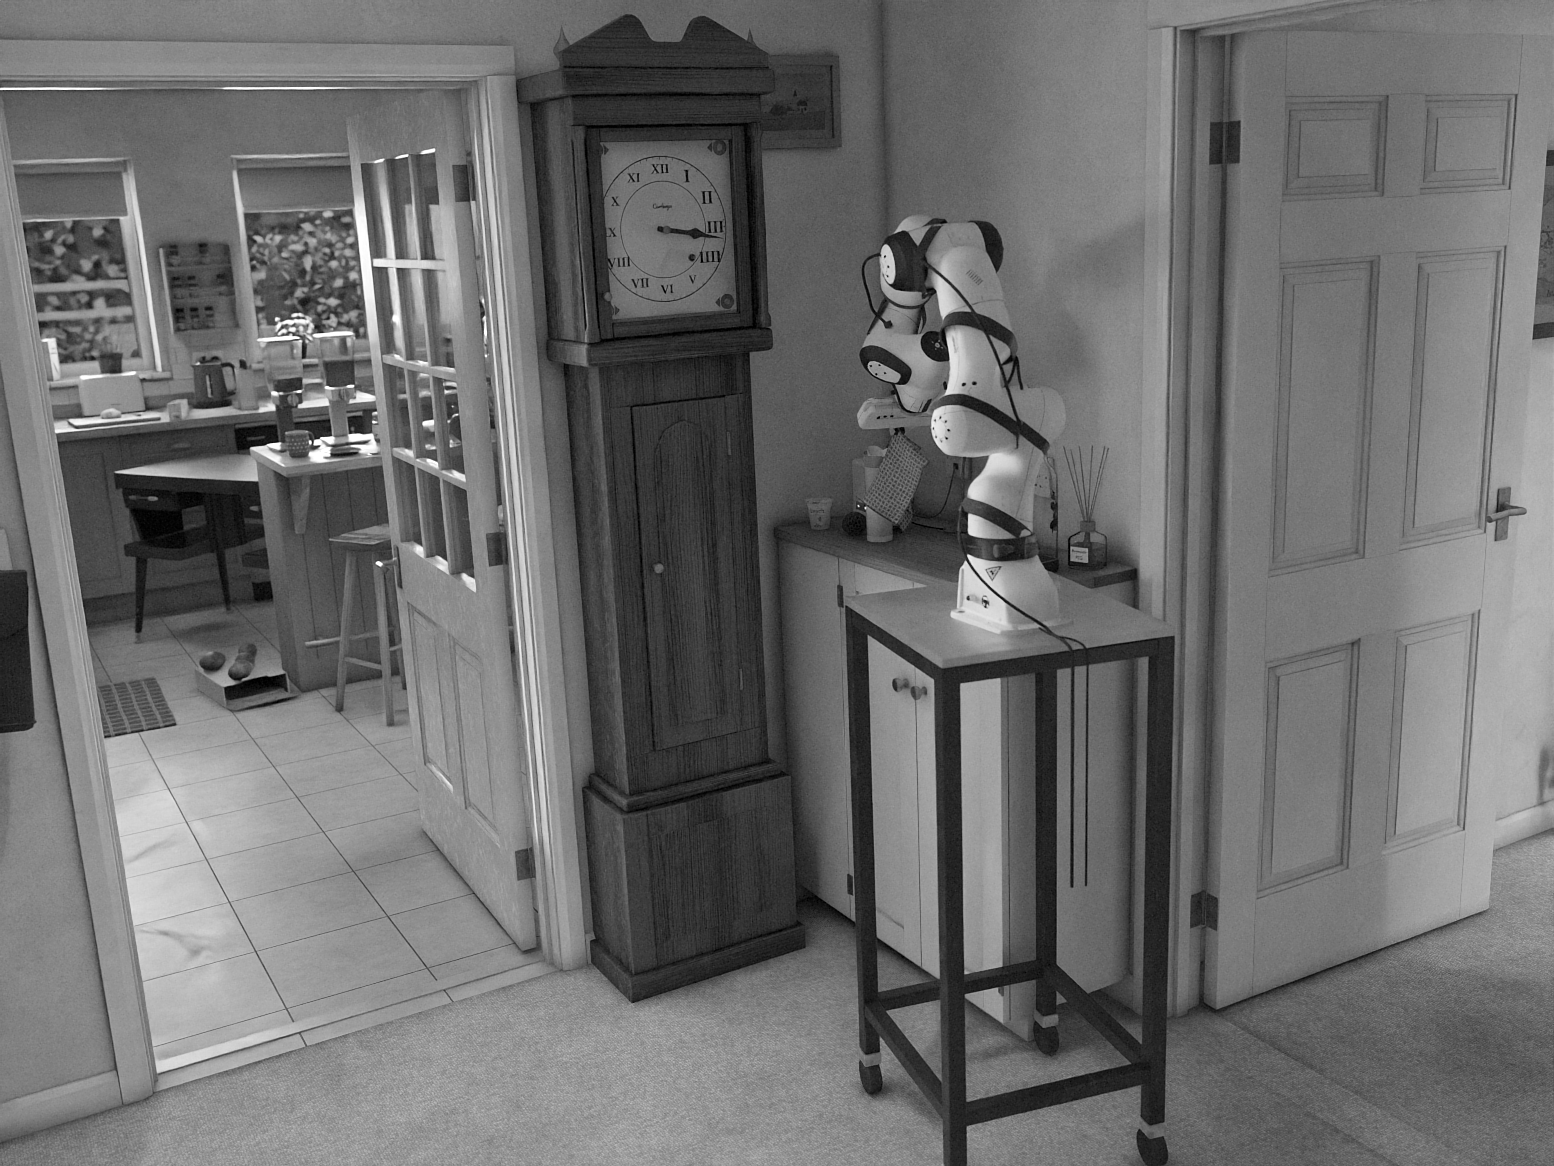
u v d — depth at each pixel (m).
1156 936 2.614
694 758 3.401
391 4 2.952
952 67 3.310
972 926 3.166
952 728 2.402
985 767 3.021
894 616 2.625
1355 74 2.900
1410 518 3.230
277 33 2.858
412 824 4.449
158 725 5.439
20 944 2.933
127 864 4.259
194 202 7.228
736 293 3.227
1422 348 3.143
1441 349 3.166
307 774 4.897
